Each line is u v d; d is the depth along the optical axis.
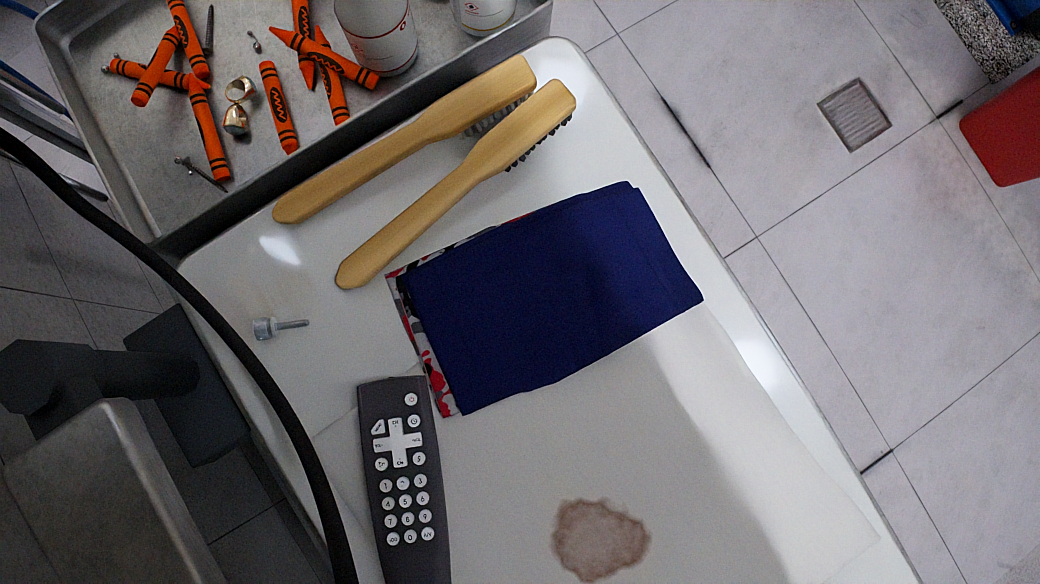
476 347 0.470
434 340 0.472
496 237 0.479
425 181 0.492
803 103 1.482
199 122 0.525
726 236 1.452
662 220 0.489
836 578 0.464
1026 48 1.437
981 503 1.393
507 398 0.474
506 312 0.471
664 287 0.471
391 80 0.547
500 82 0.456
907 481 1.399
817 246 1.450
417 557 0.443
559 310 0.471
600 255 0.475
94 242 0.751
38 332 0.549
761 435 0.472
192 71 0.548
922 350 1.427
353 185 0.471
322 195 0.471
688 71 1.489
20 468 0.339
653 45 1.495
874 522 0.467
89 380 0.386
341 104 0.531
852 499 0.469
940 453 1.404
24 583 0.380
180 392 0.533
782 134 1.475
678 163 1.468
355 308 0.483
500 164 0.458
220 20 0.553
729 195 1.461
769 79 1.488
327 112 0.544
